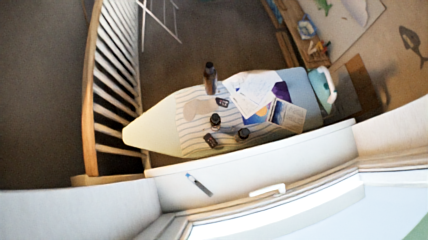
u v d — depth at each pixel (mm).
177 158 1808
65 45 1763
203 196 695
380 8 800
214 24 2173
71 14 1848
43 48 1344
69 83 1839
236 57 2057
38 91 1277
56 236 170
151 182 664
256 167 719
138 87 1949
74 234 210
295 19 1729
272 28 2161
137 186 533
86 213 264
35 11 1122
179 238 419
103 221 306
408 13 598
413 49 666
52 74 1514
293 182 702
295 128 976
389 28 815
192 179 711
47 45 1409
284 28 2164
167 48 2097
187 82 1991
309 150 730
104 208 328
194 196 695
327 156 722
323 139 740
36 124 1208
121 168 2834
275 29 2157
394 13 715
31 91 1174
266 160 725
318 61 1608
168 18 2213
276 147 736
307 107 1003
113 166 2588
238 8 2242
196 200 691
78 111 1974
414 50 661
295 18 1733
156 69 2034
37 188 1040
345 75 1429
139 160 3714
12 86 921
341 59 1476
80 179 718
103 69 2830
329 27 1457
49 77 1461
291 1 1799
